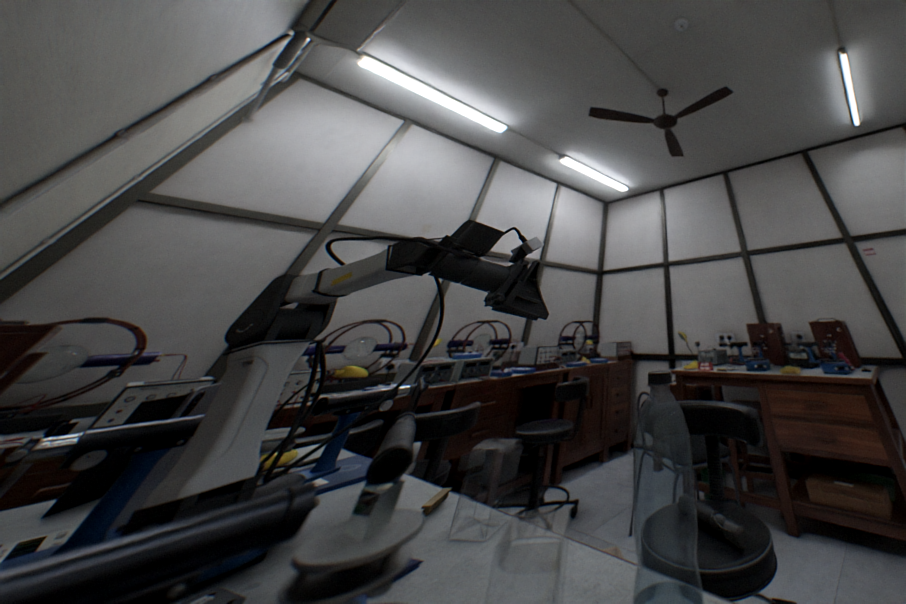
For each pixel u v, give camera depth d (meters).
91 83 0.720
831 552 1.499
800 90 2.787
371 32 1.640
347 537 0.251
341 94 2.652
